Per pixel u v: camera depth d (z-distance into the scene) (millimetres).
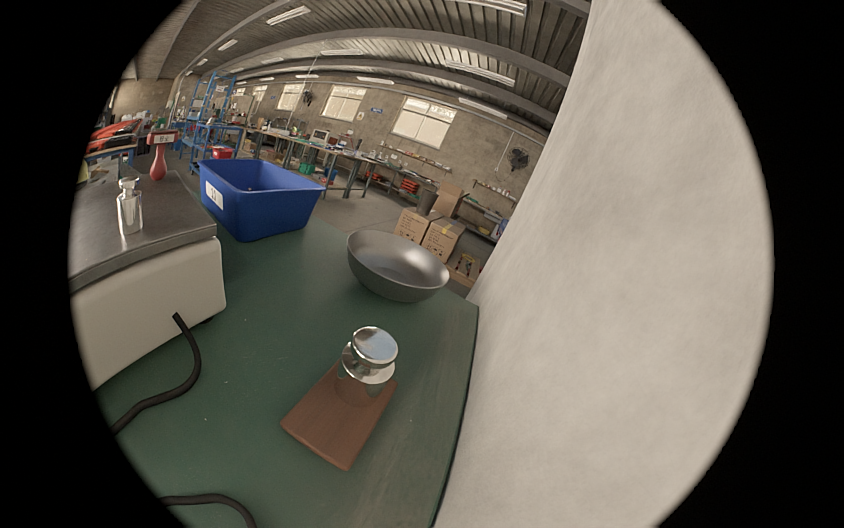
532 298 202
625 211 97
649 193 73
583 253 139
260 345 157
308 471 87
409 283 371
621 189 106
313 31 2756
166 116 3523
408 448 135
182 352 95
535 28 1429
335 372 165
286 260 286
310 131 6836
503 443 103
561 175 267
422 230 2539
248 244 269
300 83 6312
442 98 5308
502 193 5573
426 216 2650
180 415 56
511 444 95
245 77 6617
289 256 297
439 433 158
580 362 88
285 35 2774
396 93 5606
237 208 226
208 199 262
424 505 90
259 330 169
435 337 284
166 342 87
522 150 5156
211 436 64
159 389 55
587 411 62
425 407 180
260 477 63
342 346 208
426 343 266
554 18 1054
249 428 90
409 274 392
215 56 2933
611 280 93
